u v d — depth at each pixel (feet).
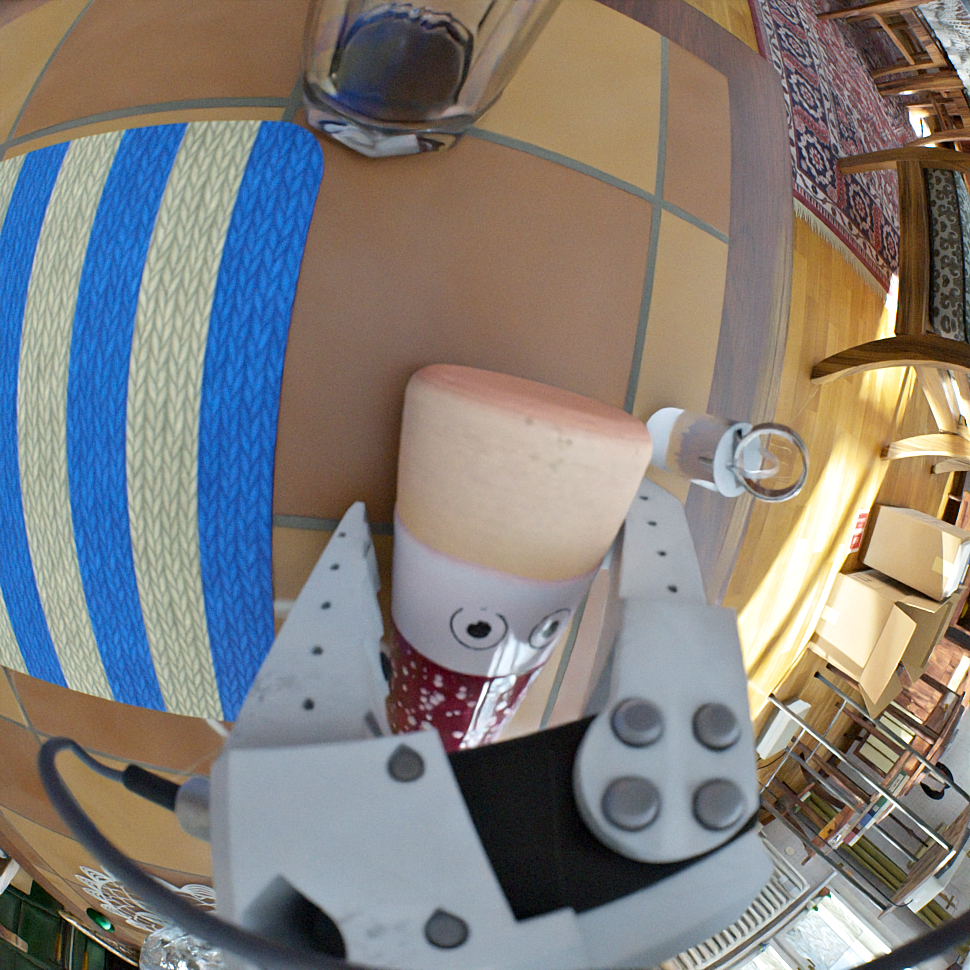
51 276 0.203
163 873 0.389
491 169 0.307
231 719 0.352
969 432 2.357
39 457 0.237
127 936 0.418
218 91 0.213
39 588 0.256
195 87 0.202
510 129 0.299
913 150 1.548
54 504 0.251
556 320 0.360
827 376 2.657
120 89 0.170
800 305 2.596
